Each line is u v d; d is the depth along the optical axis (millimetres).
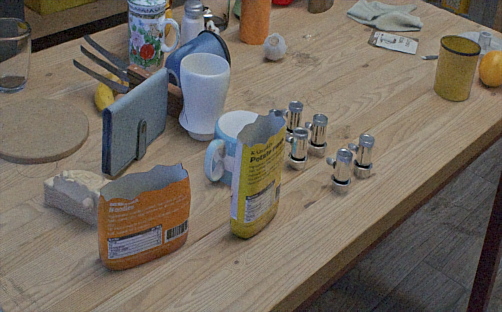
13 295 884
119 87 1276
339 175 1122
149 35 1373
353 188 1151
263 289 938
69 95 1302
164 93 1201
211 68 1235
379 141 1281
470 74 1420
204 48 1309
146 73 1256
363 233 1064
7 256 940
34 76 1347
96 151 1162
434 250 2362
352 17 1744
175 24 1380
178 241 977
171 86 1247
